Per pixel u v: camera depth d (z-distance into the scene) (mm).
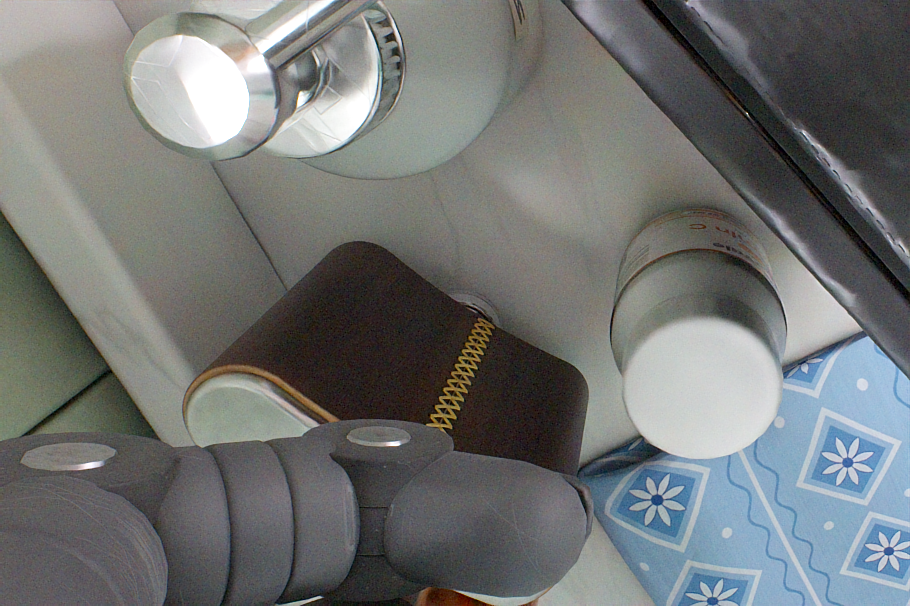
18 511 94
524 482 132
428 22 226
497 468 134
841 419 366
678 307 260
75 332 275
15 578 84
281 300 266
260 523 118
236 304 306
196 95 158
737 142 189
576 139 330
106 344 266
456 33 232
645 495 358
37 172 248
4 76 244
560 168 333
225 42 157
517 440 273
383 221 335
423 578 132
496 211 337
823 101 186
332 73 196
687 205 341
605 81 323
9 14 254
